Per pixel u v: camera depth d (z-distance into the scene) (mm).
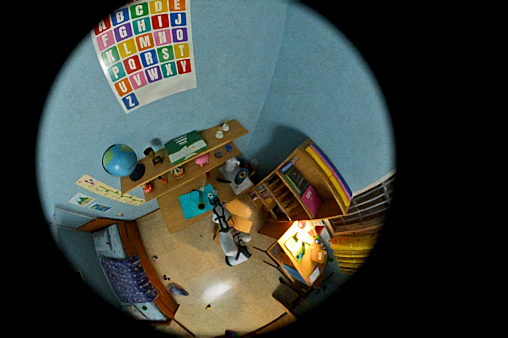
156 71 309
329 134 467
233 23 226
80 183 349
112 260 561
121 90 274
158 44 214
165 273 964
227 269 1080
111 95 257
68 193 268
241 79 569
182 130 674
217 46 329
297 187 732
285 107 722
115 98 280
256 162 1497
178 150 623
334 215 380
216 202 926
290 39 294
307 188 731
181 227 1002
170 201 1166
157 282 761
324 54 191
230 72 493
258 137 1242
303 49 285
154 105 434
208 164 955
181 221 1040
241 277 977
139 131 487
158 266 1023
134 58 207
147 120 472
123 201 841
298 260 604
